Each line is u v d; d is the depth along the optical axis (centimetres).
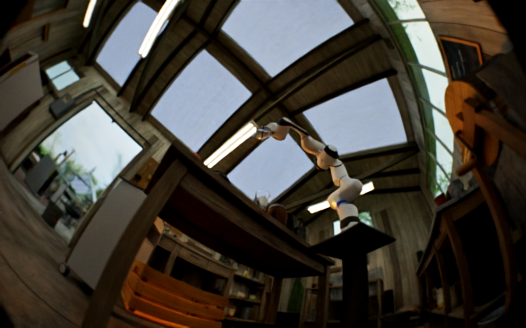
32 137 72.6
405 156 184.4
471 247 50.4
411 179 227.7
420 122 128.4
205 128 281.4
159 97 233.2
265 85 240.1
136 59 199.2
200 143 293.2
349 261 57.3
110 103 200.3
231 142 214.4
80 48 135.0
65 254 66.8
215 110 268.6
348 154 279.5
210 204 61.0
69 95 127.7
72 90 137.2
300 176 348.4
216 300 53.7
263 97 262.8
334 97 198.9
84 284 51.5
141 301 33.4
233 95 259.9
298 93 234.3
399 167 228.9
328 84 195.7
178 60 214.5
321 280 98.0
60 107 113.7
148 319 31.6
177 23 179.6
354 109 207.8
